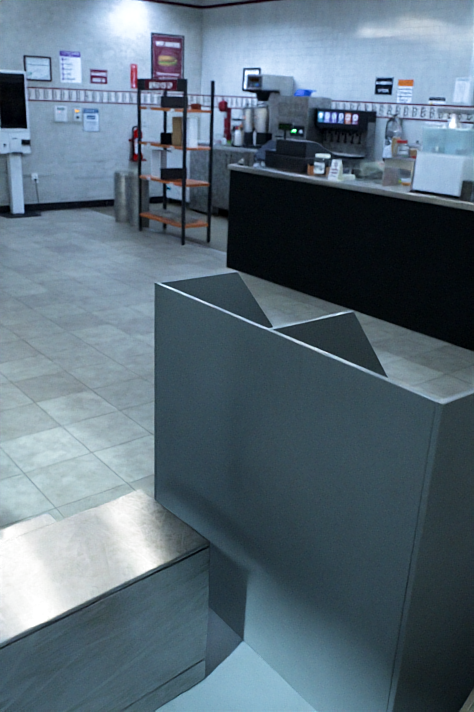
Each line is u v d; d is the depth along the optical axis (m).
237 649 0.769
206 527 0.800
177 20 9.132
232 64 9.055
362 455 0.575
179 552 0.649
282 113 7.956
